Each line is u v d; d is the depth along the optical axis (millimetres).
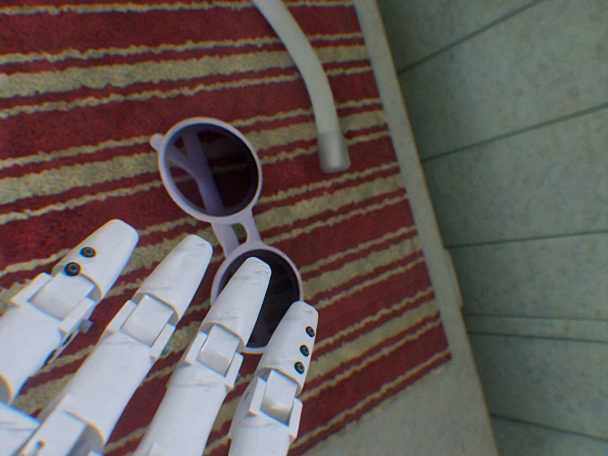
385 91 406
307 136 355
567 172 420
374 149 387
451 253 541
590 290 431
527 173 448
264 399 134
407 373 383
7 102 255
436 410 401
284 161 342
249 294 155
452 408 411
